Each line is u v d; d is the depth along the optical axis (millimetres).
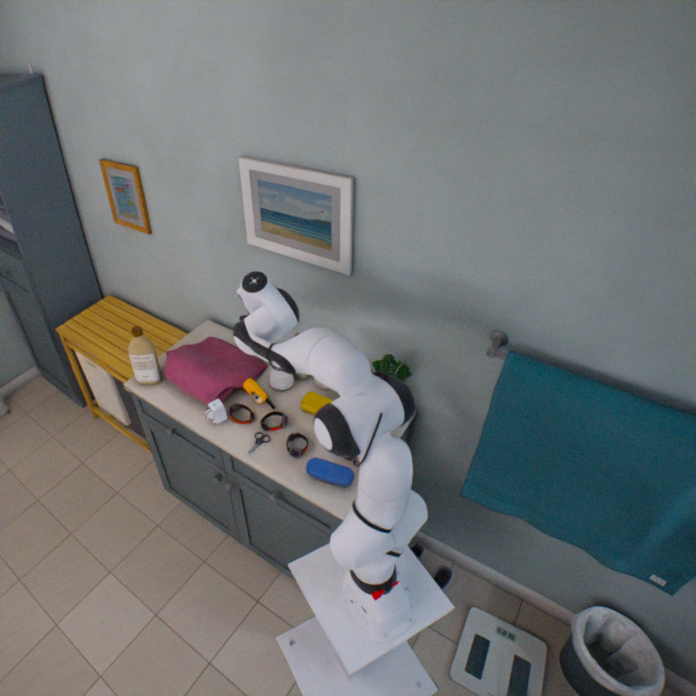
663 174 899
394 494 929
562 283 1150
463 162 1172
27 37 2074
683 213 907
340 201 1453
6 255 2453
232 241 1874
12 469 2567
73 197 2499
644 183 929
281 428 1647
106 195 2283
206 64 1526
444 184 1234
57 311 2604
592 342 1166
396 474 906
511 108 1035
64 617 1891
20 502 2385
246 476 1669
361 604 1183
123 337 2384
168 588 1985
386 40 1138
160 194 2014
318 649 1725
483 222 1214
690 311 981
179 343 2089
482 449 1443
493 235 1213
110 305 2625
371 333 1654
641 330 1070
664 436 1048
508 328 1311
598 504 1262
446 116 1142
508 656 1620
